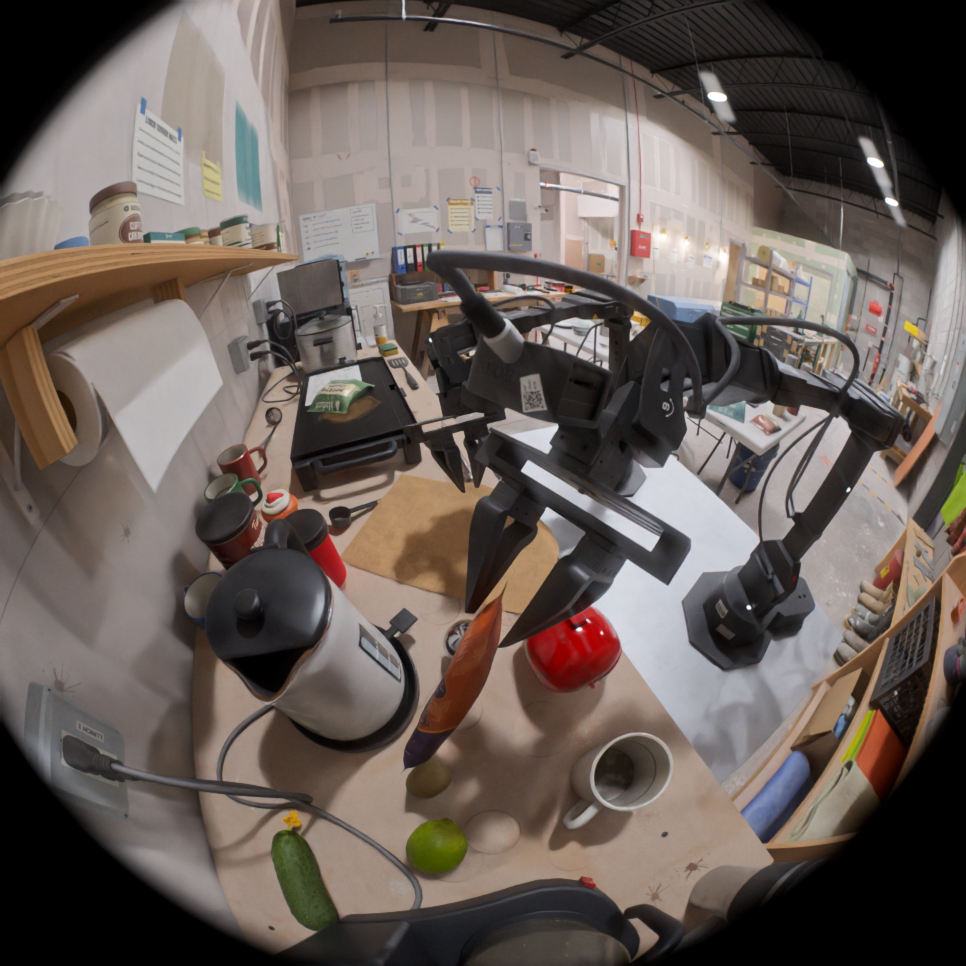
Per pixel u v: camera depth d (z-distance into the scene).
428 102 2.181
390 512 0.586
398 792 0.220
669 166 3.374
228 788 0.105
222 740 0.227
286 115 1.675
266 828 0.144
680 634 0.429
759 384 0.180
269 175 1.341
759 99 1.597
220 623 0.180
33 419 0.081
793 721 0.587
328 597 0.215
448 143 2.565
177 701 0.233
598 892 0.084
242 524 0.394
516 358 0.113
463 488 0.478
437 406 0.920
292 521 0.398
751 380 0.180
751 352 0.181
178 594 0.353
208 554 0.494
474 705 0.314
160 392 0.223
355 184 2.533
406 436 0.443
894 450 1.643
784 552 0.321
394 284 3.149
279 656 0.301
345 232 2.791
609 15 1.124
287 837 0.131
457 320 3.831
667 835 0.134
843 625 0.814
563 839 0.163
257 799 0.174
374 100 1.992
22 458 0.103
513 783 0.230
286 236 2.038
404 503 0.606
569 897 0.085
